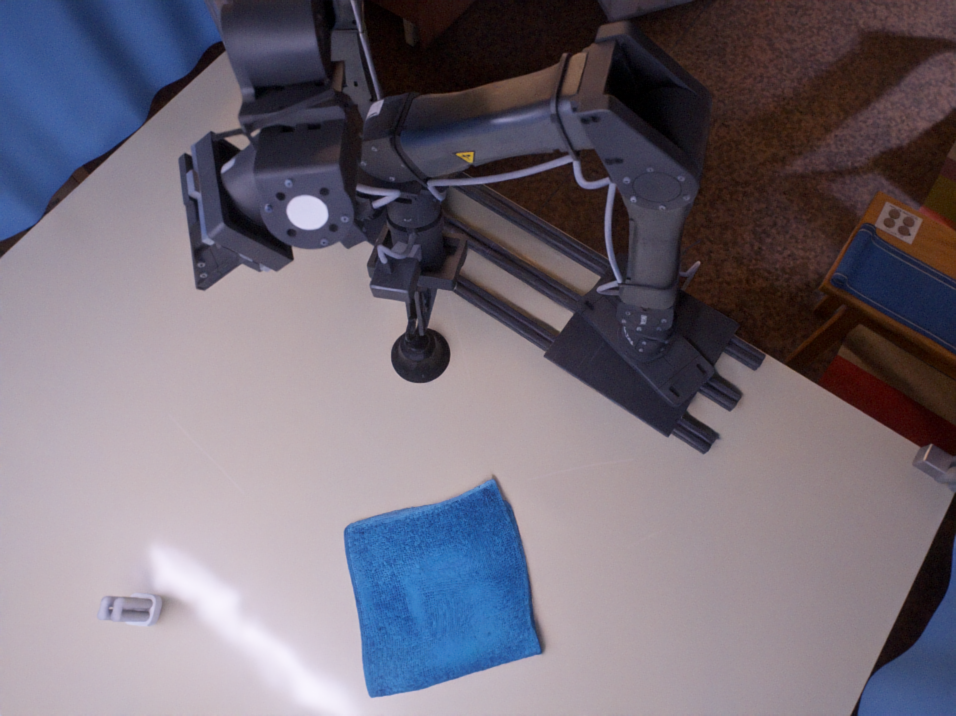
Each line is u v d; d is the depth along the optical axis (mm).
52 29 853
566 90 494
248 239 510
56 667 771
